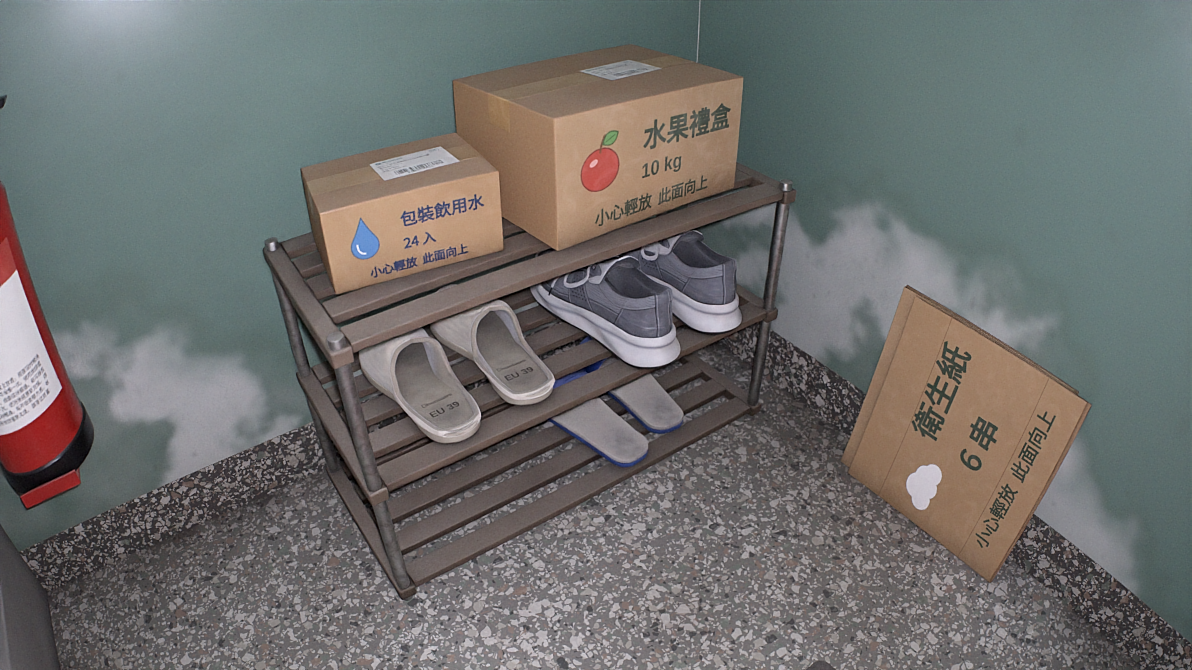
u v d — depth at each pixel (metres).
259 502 1.095
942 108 0.841
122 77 0.674
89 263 0.760
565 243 0.851
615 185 0.854
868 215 1.016
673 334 0.994
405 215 0.769
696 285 1.044
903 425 1.040
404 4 0.848
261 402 1.025
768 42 1.037
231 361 0.962
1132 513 0.775
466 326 0.989
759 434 1.222
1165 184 0.607
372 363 0.945
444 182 0.770
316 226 0.795
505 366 0.982
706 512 1.089
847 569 0.997
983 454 0.935
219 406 0.983
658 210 0.922
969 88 0.794
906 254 0.985
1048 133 0.724
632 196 0.881
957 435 0.965
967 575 0.972
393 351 0.911
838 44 0.934
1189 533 0.692
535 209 0.851
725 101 0.899
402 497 1.072
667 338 0.986
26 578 0.829
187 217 0.822
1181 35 0.508
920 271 0.975
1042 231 0.785
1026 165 0.770
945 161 0.871
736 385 1.278
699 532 1.059
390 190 0.758
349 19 0.817
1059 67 0.671
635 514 1.088
